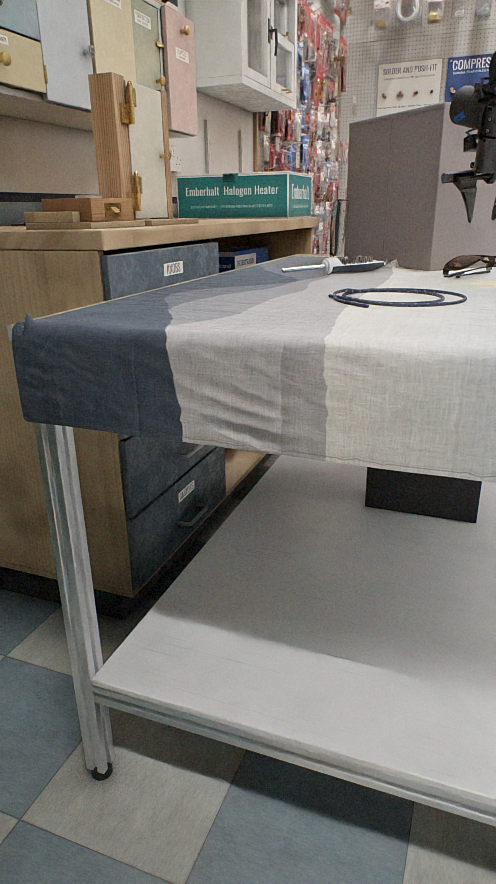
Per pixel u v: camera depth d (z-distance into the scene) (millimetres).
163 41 1818
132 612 1482
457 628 1058
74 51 1439
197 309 851
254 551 1307
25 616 1474
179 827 963
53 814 987
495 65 971
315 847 929
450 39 4124
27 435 1333
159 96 1419
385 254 1424
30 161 1671
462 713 880
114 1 1546
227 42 2329
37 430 815
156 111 1414
